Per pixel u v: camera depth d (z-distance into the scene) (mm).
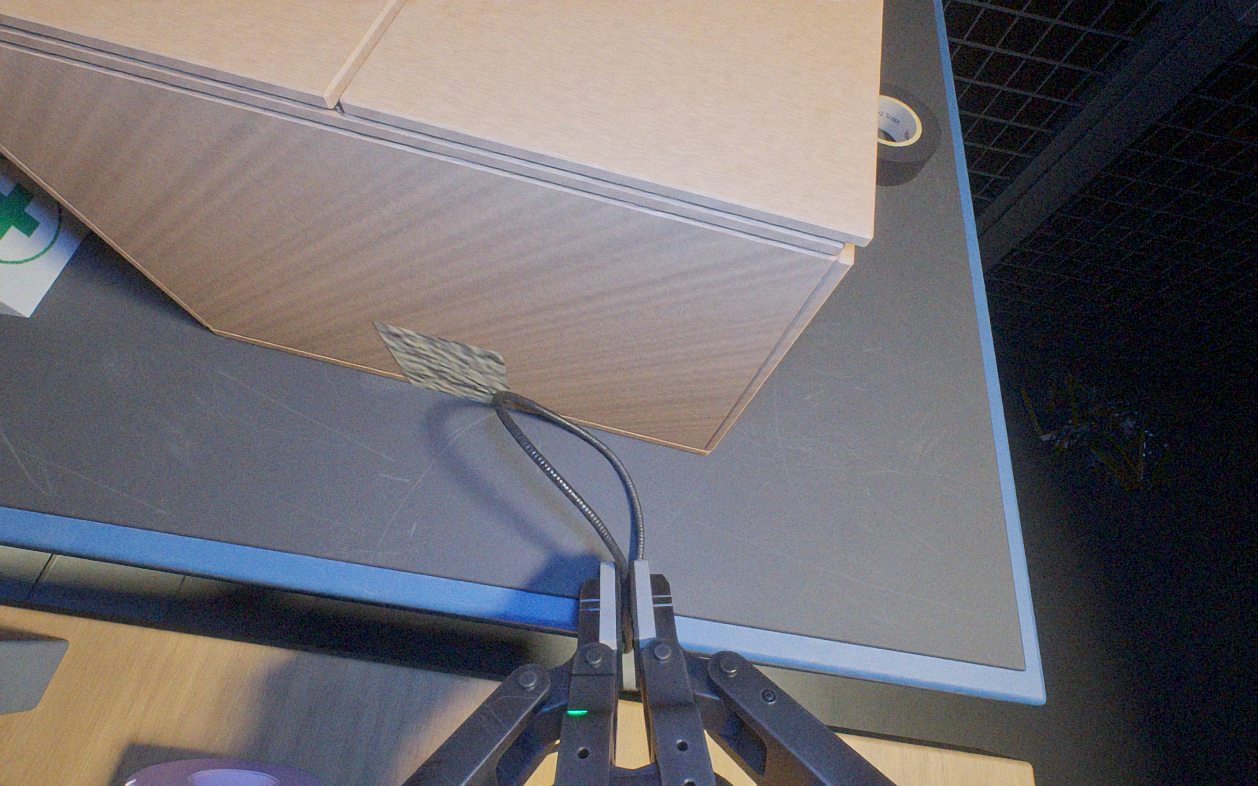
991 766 290
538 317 170
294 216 150
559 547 226
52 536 208
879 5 148
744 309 144
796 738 135
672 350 171
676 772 123
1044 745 1145
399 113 111
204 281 198
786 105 126
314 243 160
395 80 114
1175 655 1259
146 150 138
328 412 237
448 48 120
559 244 136
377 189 132
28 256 233
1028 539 1332
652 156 114
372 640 1071
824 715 1117
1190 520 1409
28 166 155
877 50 139
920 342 292
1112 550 1347
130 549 209
